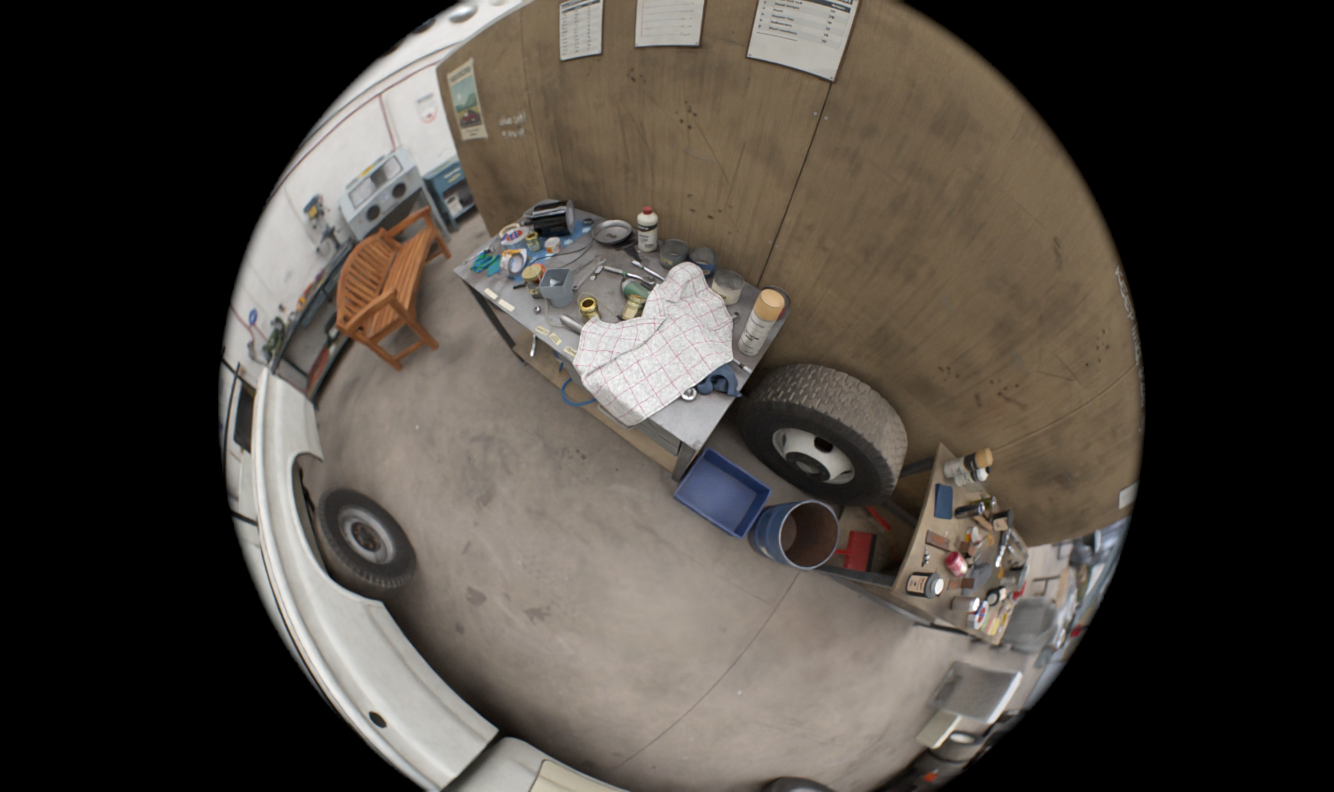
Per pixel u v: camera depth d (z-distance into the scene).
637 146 0.683
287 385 0.489
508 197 1.267
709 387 0.743
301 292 0.794
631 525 1.403
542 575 1.251
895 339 0.734
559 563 1.289
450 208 2.011
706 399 0.764
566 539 1.342
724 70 0.347
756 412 1.141
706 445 1.593
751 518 1.303
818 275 0.759
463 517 1.303
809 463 1.361
